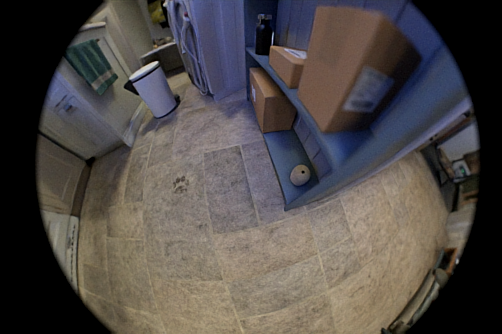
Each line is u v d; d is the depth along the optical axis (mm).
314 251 439
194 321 245
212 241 459
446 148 632
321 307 292
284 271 402
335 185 178
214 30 434
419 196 512
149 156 649
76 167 391
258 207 538
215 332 226
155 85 592
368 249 407
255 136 718
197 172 608
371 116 168
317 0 155
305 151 585
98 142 487
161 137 722
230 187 578
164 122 795
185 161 636
